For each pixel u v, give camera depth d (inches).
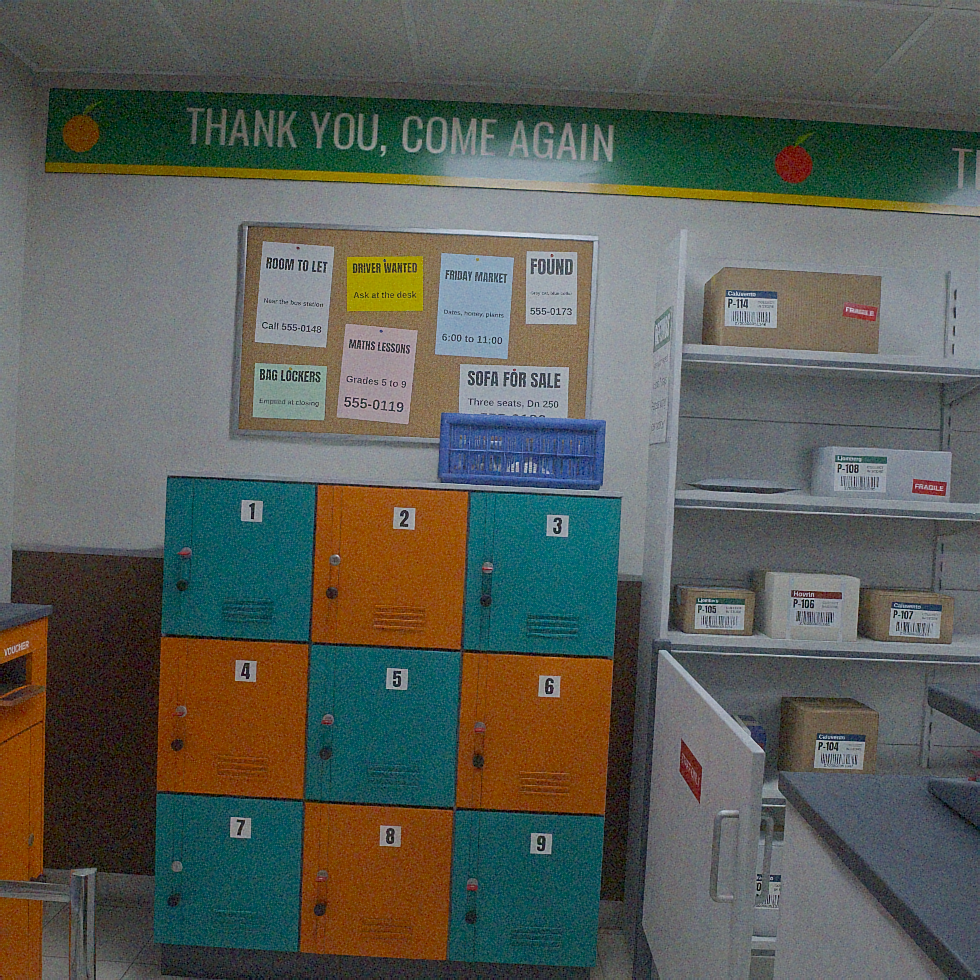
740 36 89.41
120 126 104.18
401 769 89.38
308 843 89.57
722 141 104.00
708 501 93.27
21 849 77.60
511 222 104.60
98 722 105.88
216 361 105.06
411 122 104.07
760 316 93.26
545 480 90.99
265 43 95.94
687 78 99.80
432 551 88.90
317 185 104.58
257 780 89.37
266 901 89.72
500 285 104.19
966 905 38.14
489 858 89.55
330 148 104.17
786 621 94.44
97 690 105.79
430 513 88.82
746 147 104.01
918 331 102.88
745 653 93.60
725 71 97.48
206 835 89.59
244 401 104.64
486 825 89.47
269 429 104.70
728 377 103.07
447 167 104.17
